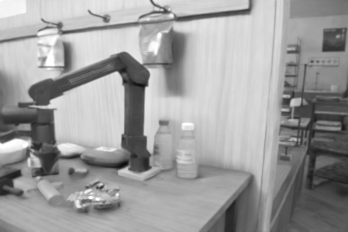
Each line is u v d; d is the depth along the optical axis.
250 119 0.859
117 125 1.135
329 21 4.703
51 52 1.098
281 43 0.777
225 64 0.866
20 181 0.806
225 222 0.902
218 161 0.939
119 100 1.105
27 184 0.783
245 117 0.866
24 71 1.370
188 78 0.937
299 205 1.958
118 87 1.095
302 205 1.957
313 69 4.980
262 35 0.798
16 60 1.387
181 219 0.593
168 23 0.849
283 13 0.761
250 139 0.871
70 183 0.794
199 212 0.624
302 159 1.921
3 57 1.439
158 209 0.638
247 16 0.808
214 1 0.827
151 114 1.040
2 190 0.703
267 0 0.773
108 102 1.135
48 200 0.644
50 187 0.694
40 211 0.623
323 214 1.813
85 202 0.672
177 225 0.568
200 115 0.940
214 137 0.930
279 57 0.783
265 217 0.899
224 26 0.847
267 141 0.842
